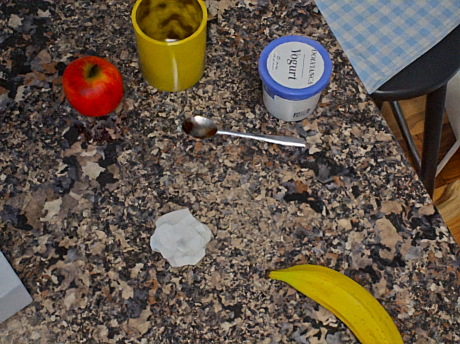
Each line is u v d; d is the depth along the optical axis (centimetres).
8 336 78.5
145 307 80.1
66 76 87.0
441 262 82.9
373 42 130.1
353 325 76.7
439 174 192.0
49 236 83.6
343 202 86.1
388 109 200.7
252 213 85.3
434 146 152.2
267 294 81.0
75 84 86.2
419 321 79.9
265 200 86.0
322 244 83.7
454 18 132.5
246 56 95.2
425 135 150.6
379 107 193.3
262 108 91.7
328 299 77.5
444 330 79.5
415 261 82.9
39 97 91.9
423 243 83.9
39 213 84.9
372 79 124.5
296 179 87.3
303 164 88.2
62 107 91.3
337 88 93.2
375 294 81.1
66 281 81.3
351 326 76.8
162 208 85.4
